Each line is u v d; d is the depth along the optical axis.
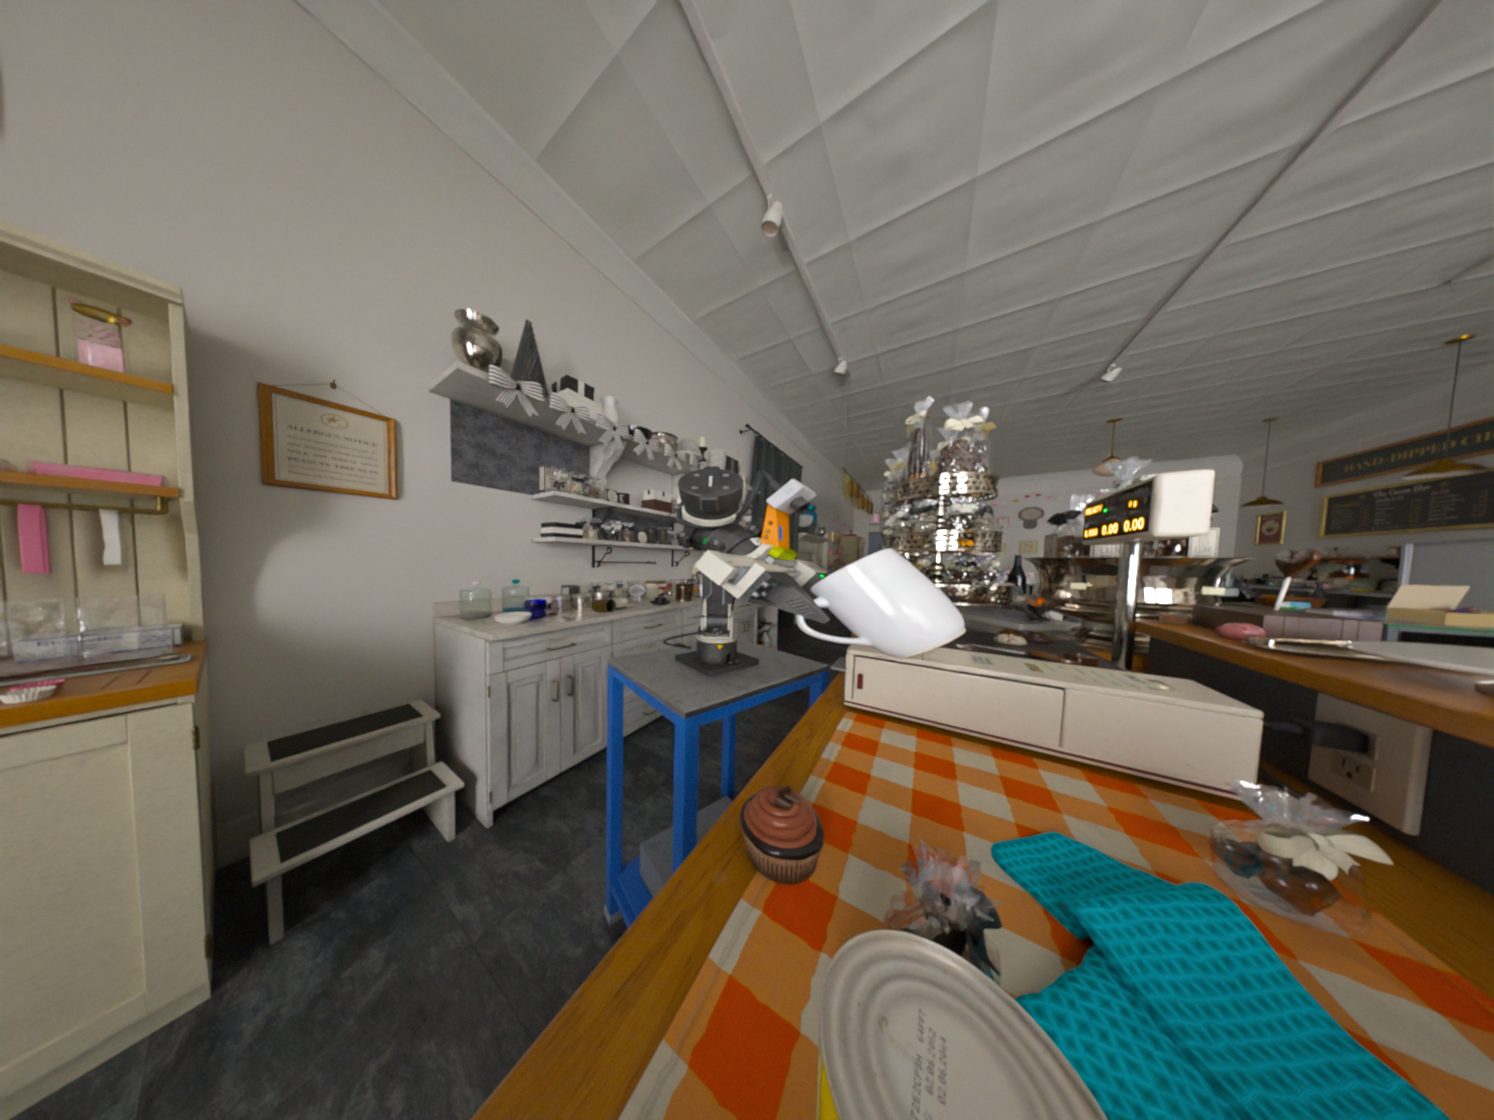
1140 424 4.140
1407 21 1.069
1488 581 2.296
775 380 3.234
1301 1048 0.148
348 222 1.104
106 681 0.585
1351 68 1.172
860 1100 0.093
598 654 1.419
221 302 0.917
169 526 0.861
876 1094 0.094
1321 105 1.266
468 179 1.373
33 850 0.503
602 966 0.184
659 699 0.562
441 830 1.076
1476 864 0.237
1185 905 0.191
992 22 1.081
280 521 1.017
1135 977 0.169
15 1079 0.497
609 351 1.997
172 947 0.598
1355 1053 0.145
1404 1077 0.146
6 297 0.700
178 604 0.877
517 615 1.276
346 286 1.107
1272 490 4.741
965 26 1.091
